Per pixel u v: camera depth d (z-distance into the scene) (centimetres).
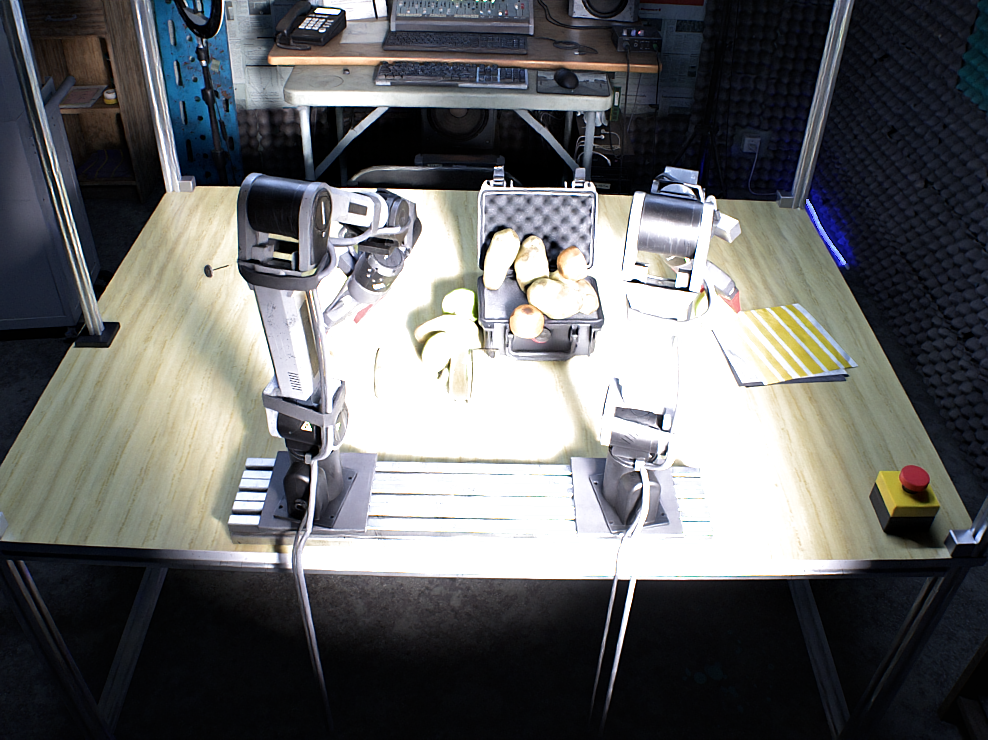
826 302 162.3
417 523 111.9
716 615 198.7
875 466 128.4
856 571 118.0
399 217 115.8
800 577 118.1
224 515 116.8
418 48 263.2
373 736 172.7
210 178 348.1
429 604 198.7
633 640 192.9
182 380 138.3
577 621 196.5
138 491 119.4
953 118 250.1
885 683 135.8
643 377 98.6
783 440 132.3
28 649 183.2
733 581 206.4
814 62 333.3
